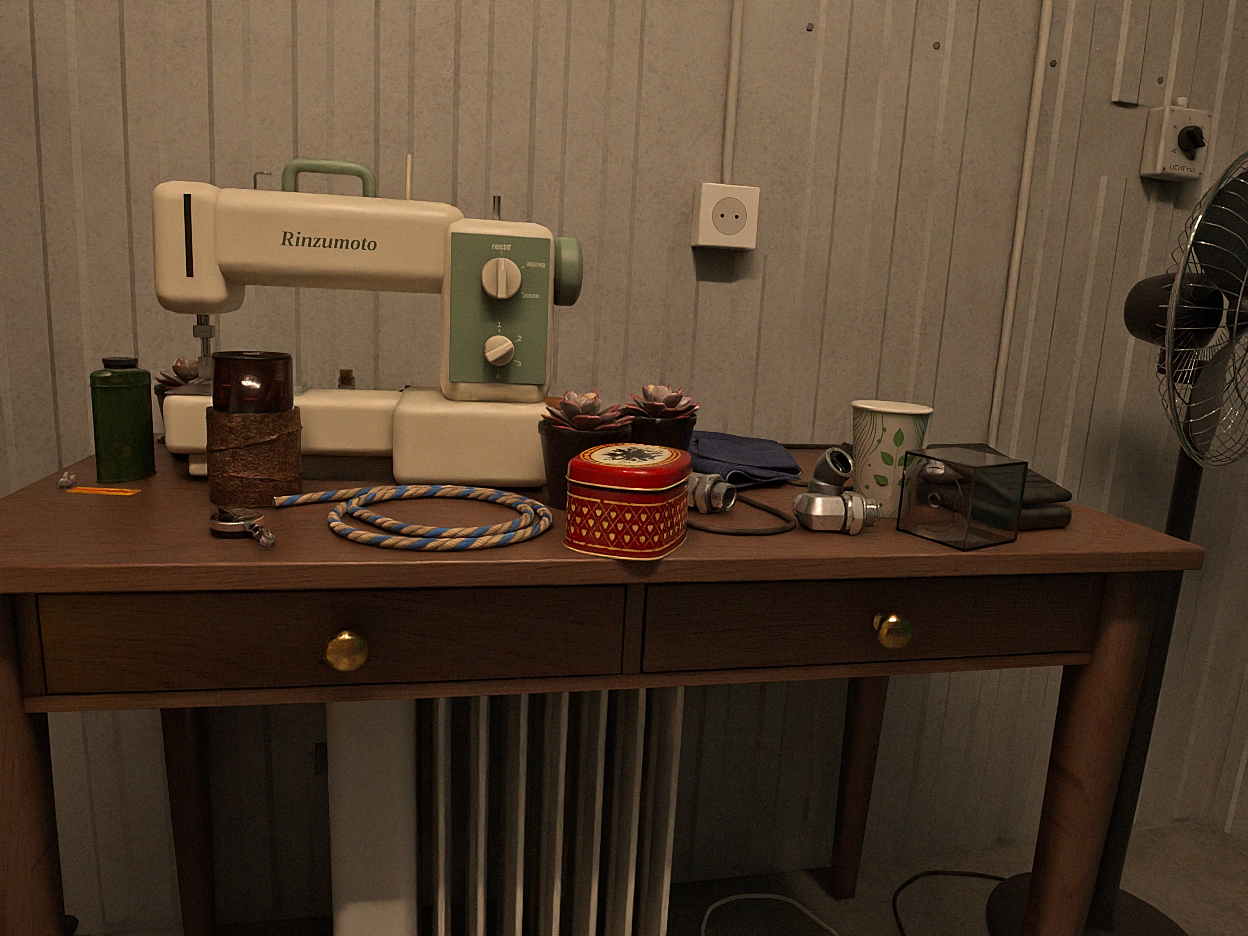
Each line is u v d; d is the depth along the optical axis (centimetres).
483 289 81.1
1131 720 83.4
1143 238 133.7
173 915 122.4
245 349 108.3
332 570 61.0
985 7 120.4
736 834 140.2
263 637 64.7
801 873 143.8
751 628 73.5
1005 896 137.3
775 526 77.7
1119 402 138.8
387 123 106.4
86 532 64.4
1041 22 121.2
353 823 81.2
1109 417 139.2
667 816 88.6
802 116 118.0
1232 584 151.7
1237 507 148.9
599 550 65.9
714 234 114.9
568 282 86.1
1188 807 161.0
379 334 111.5
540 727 100.1
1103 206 130.3
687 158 116.0
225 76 101.4
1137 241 133.5
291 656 65.5
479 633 68.4
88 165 100.7
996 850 152.4
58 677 62.0
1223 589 151.8
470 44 106.6
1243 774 154.2
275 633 64.9
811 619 74.6
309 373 110.6
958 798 148.6
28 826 62.9
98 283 103.6
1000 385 131.3
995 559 73.0
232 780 120.1
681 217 117.5
